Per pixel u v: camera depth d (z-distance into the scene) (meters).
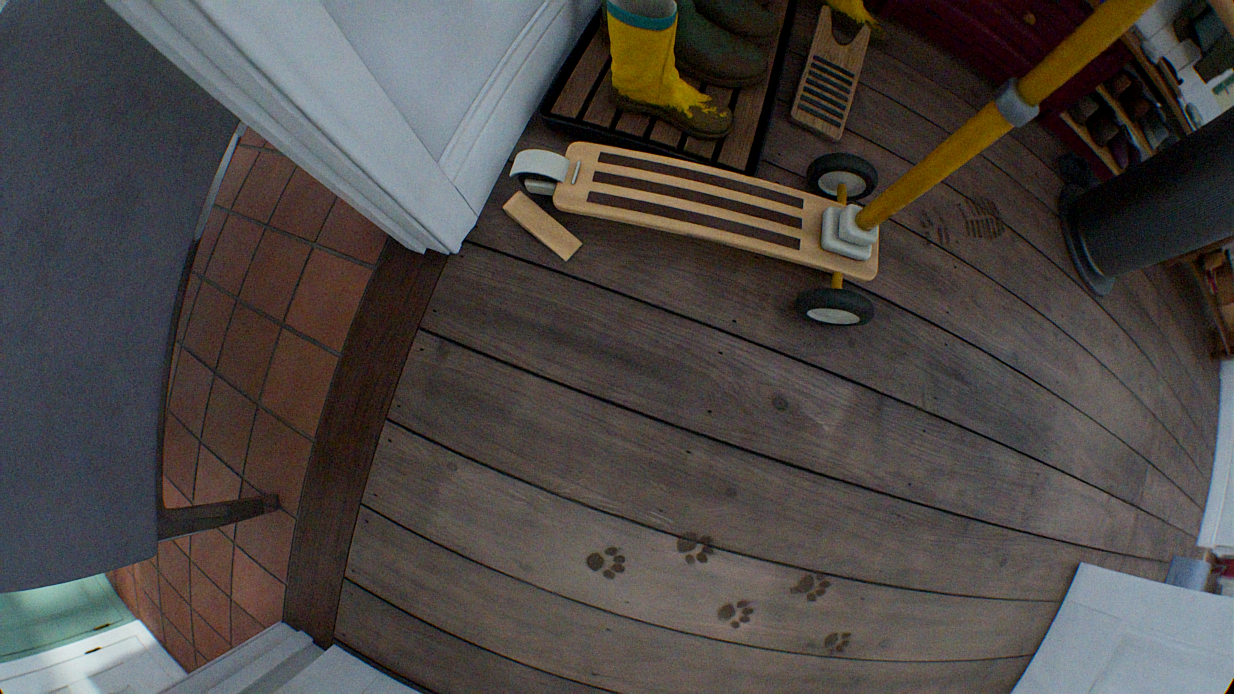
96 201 0.191
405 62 0.361
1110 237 0.528
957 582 0.571
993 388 0.620
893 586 0.582
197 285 0.657
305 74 0.241
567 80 0.683
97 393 0.225
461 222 0.622
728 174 0.596
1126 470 0.578
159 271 0.308
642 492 0.607
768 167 0.673
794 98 0.668
